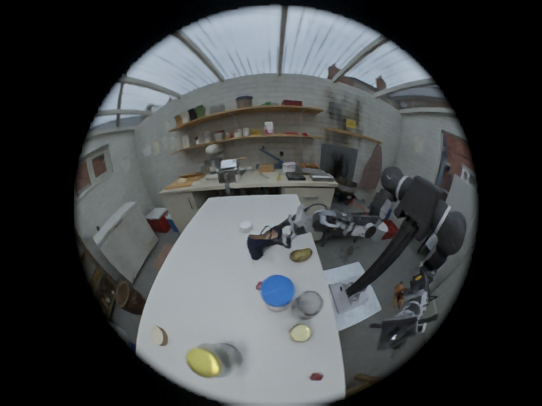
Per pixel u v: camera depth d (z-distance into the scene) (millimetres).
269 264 468
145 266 969
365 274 442
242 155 1427
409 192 215
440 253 93
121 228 670
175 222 1270
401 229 268
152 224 1526
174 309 237
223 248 532
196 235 595
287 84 926
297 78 869
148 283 779
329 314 273
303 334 193
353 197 1329
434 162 549
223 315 274
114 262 419
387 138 1172
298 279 405
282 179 1059
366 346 349
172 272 375
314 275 414
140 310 333
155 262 1072
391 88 471
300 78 867
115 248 501
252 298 342
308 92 977
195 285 352
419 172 888
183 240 552
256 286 368
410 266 887
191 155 1361
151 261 1079
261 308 311
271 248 540
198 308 275
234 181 1023
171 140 1181
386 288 803
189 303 281
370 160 1362
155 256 1175
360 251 1345
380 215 343
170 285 318
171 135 1139
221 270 431
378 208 342
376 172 1449
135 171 1191
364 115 1052
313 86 921
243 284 387
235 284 384
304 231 414
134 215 941
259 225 678
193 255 478
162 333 118
